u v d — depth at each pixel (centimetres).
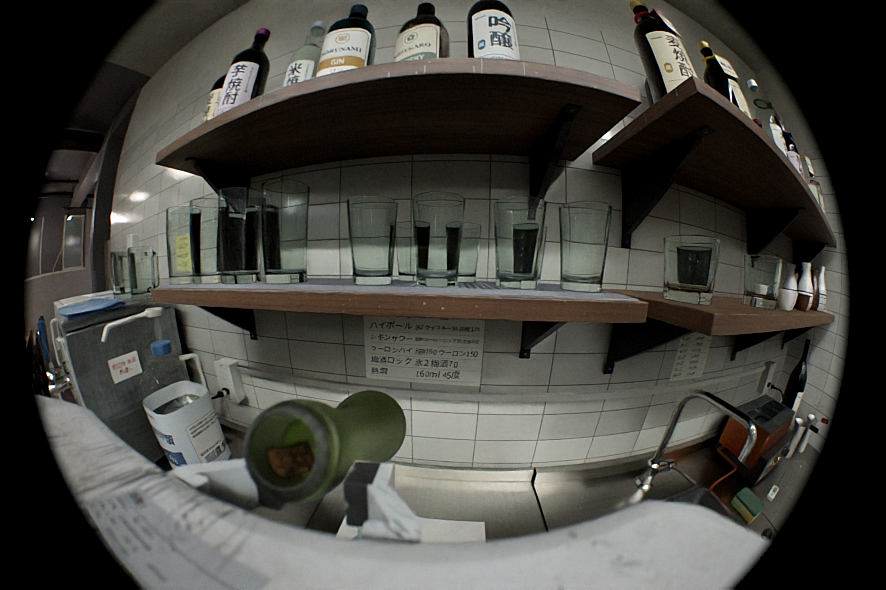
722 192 29.3
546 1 29.3
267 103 20.8
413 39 23.9
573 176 37.7
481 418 47.2
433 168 39.8
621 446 45.9
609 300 21.9
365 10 24.2
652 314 24.1
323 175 41.6
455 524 37.4
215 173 33.0
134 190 46.9
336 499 41.3
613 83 17.2
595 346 42.5
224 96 24.2
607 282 40.3
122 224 50.0
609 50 30.7
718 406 24.6
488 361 44.9
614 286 40.3
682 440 44.4
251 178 42.8
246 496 5.2
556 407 45.4
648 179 29.4
